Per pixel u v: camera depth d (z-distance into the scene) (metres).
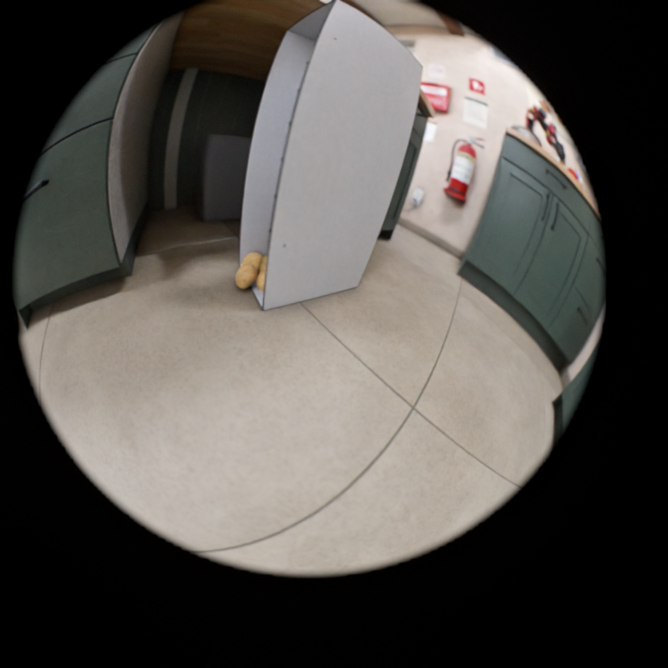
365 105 0.176
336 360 0.260
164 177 0.582
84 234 0.129
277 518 0.063
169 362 0.184
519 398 0.170
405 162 0.617
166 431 0.111
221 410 0.160
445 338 0.347
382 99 0.177
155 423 0.111
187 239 0.463
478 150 0.721
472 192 0.898
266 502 0.080
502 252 0.542
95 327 0.155
